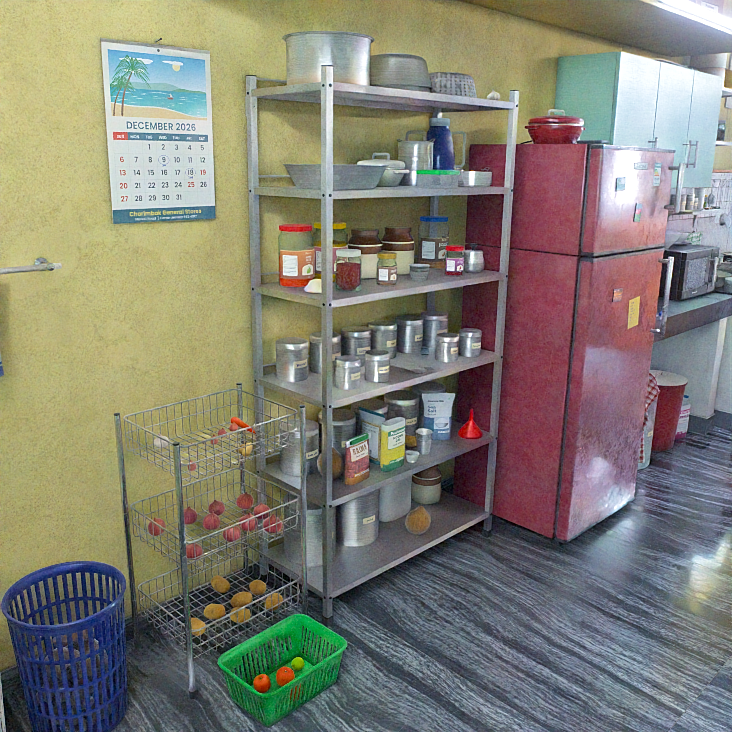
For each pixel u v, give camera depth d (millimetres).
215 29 2155
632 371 3047
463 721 2039
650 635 2423
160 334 2235
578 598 2633
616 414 3022
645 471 3741
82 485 2153
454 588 2691
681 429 4178
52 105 1878
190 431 2383
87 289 2045
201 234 2265
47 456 2060
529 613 2543
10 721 2004
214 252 2310
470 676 2223
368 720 2040
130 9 1967
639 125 3406
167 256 2199
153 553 2376
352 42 2134
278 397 2616
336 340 2538
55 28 1843
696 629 2454
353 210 2686
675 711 2077
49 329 1992
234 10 2185
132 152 2046
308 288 2279
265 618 2270
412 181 2646
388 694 2143
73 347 2050
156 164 2104
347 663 2277
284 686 1970
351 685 2179
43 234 1930
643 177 2777
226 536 2088
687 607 2579
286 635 2264
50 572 2059
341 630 2439
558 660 2298
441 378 3254
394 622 2486
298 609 2552
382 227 2808
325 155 2053
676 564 2862
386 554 2691
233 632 2420
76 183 1963
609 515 3178
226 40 2188
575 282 2702
